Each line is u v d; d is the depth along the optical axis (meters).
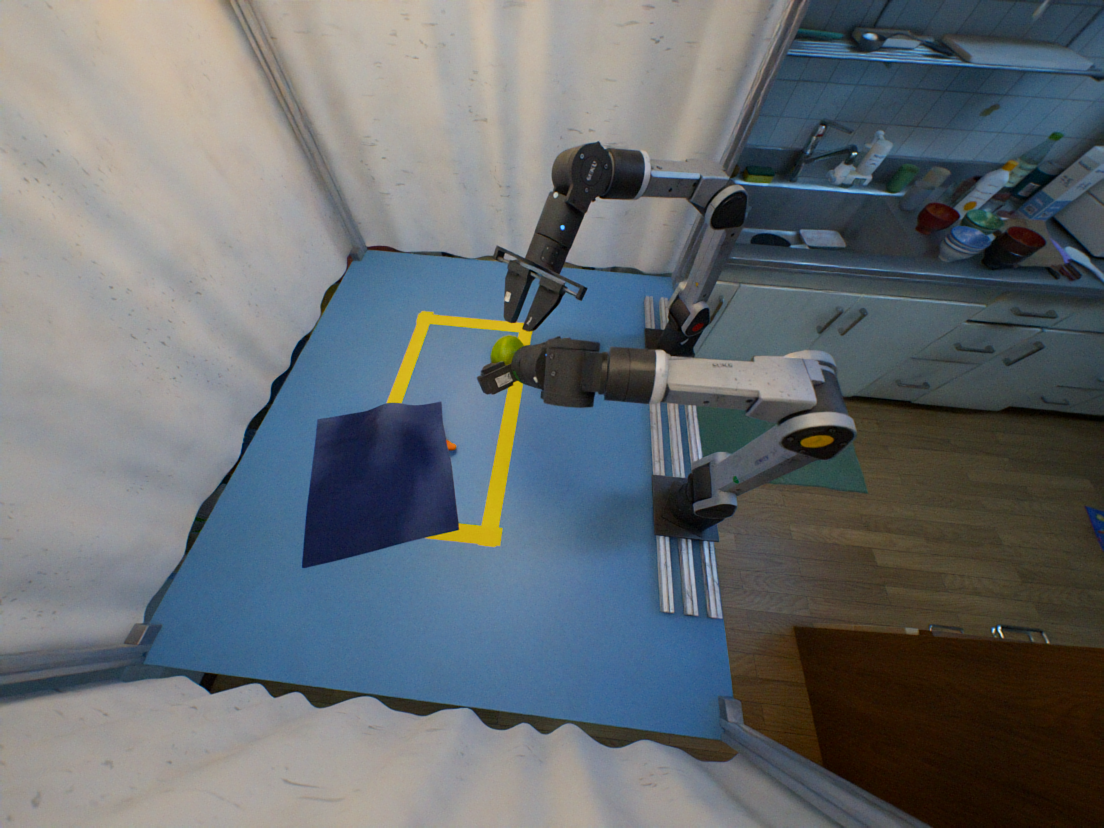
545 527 0.720
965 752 0.806
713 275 0.690
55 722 0.403
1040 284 1.149
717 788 0.436
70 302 0.501
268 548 0.689
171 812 0.263
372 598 0.651
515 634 0.628
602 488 0.763
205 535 0.698
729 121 0.764
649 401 0.358
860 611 1.404
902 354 1.504
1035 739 0.699
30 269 0.460
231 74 0.675
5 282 0.439
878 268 1.164
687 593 0.648
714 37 0.657
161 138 0.574
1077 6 1.010
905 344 1.453
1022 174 1.297
